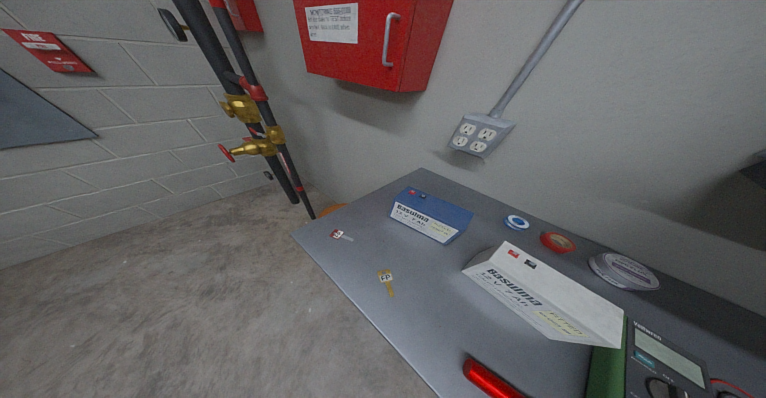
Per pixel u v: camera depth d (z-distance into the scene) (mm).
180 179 1216
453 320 262
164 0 737
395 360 796
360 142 800
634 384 197
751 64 203
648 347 225
